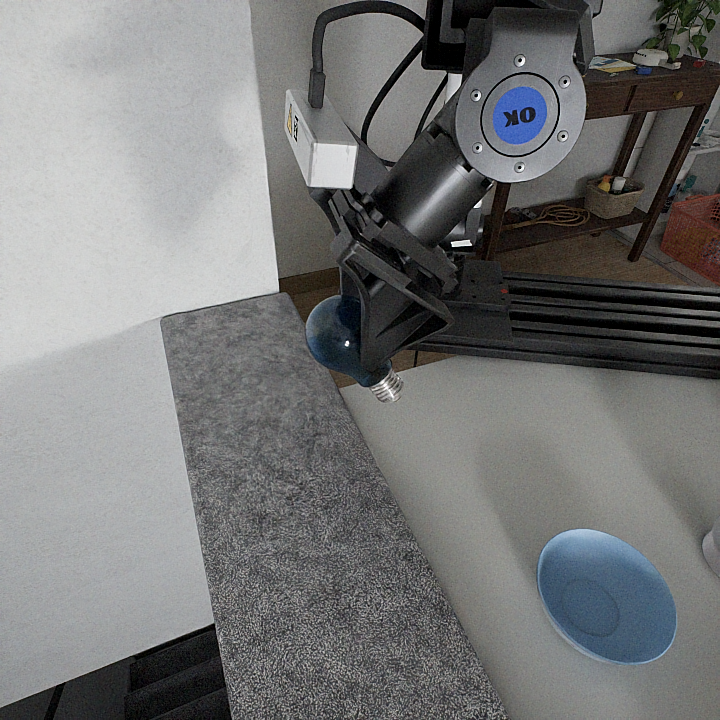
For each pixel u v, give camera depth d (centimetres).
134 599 104.4
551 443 57.1
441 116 29.5
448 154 29.0
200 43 47.0
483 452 56.0
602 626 42.2
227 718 289.4
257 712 32.6
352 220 30.0
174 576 104.7
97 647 111.2
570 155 215.4
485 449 56.3
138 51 45.6
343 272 39.0
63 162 48.9
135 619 109.8
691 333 68.4
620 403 62.0
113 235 55.2
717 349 63.8
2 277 53.5
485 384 64.1
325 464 47.2
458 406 61.1
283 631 36.3
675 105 176.4
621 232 250.1
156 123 49.8
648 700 38.6
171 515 91.1
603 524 49.7
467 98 22.0
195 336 60.9
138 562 96.5
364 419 59.3
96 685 272.0
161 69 47.1
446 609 37.7
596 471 54.4
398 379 40.0
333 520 42.9
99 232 54.4
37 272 54.6
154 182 53.3
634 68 170.6
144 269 59.1
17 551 81.6
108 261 56.8
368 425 58.6
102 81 46.0
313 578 39.2
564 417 60.1
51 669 109.6
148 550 95.3
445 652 35.5
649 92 168.2
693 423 59.8
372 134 174.9
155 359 67.9
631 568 44.1
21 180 48.5
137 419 73.4
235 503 44.0
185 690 314.5
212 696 297.3
